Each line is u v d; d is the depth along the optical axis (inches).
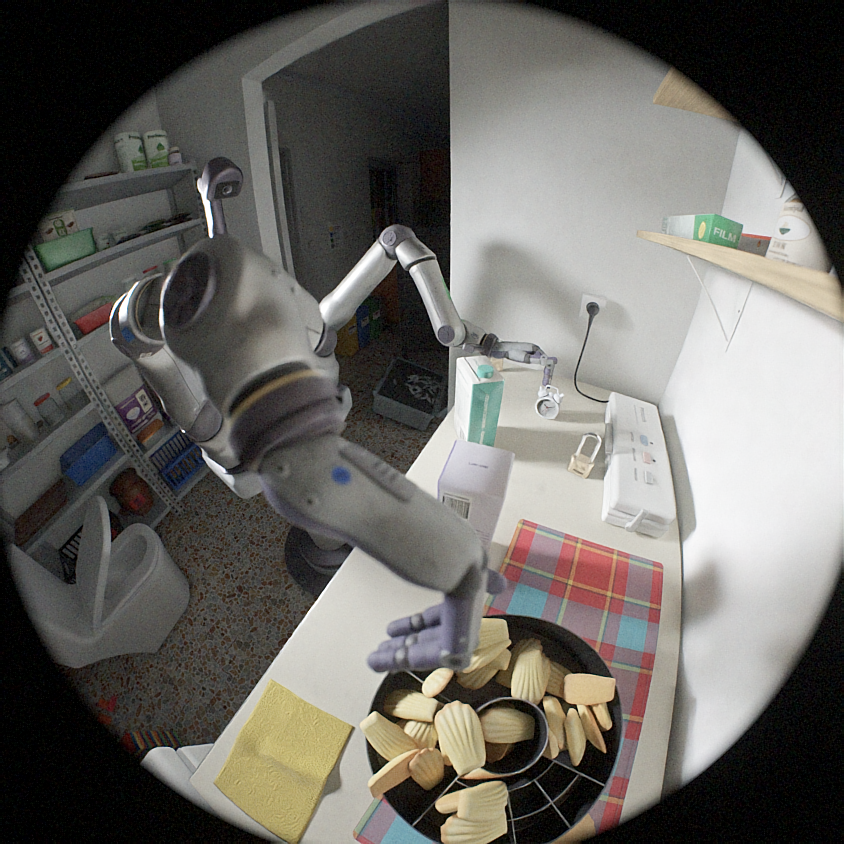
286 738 9.19
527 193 23.74
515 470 23.59
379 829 6.00
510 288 31.54
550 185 22.14
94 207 27.23
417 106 83.93
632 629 12.98
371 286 29.04
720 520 13.14
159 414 53.17
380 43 37.23
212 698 29.18
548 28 10.90
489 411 22.07
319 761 8.46
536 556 17.75
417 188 129.87
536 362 26.08
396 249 25.62
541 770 6.98
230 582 46.78
